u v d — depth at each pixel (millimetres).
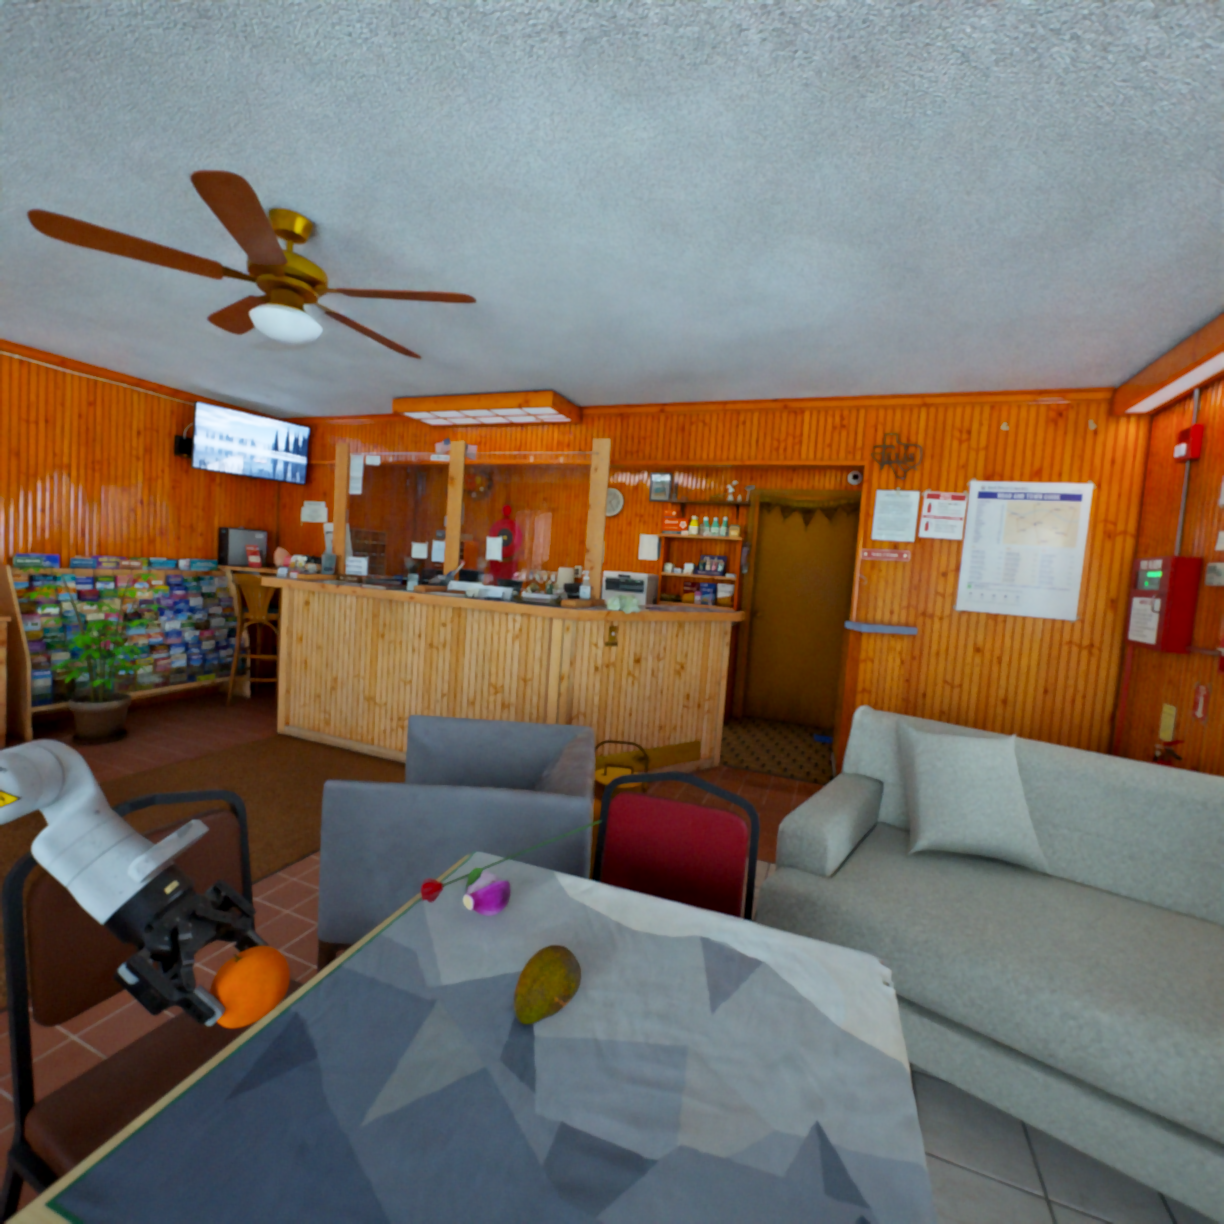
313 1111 603
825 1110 647
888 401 3446
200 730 3973
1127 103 1287
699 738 3880
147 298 2764
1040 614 3207
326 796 1489
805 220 1807
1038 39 1154
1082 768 1915
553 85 1358
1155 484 2906
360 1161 557
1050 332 2453
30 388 3697
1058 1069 1300
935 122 1384
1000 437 3257
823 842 1751
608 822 1373
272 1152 559
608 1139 597
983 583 3306
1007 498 3252
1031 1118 1311
